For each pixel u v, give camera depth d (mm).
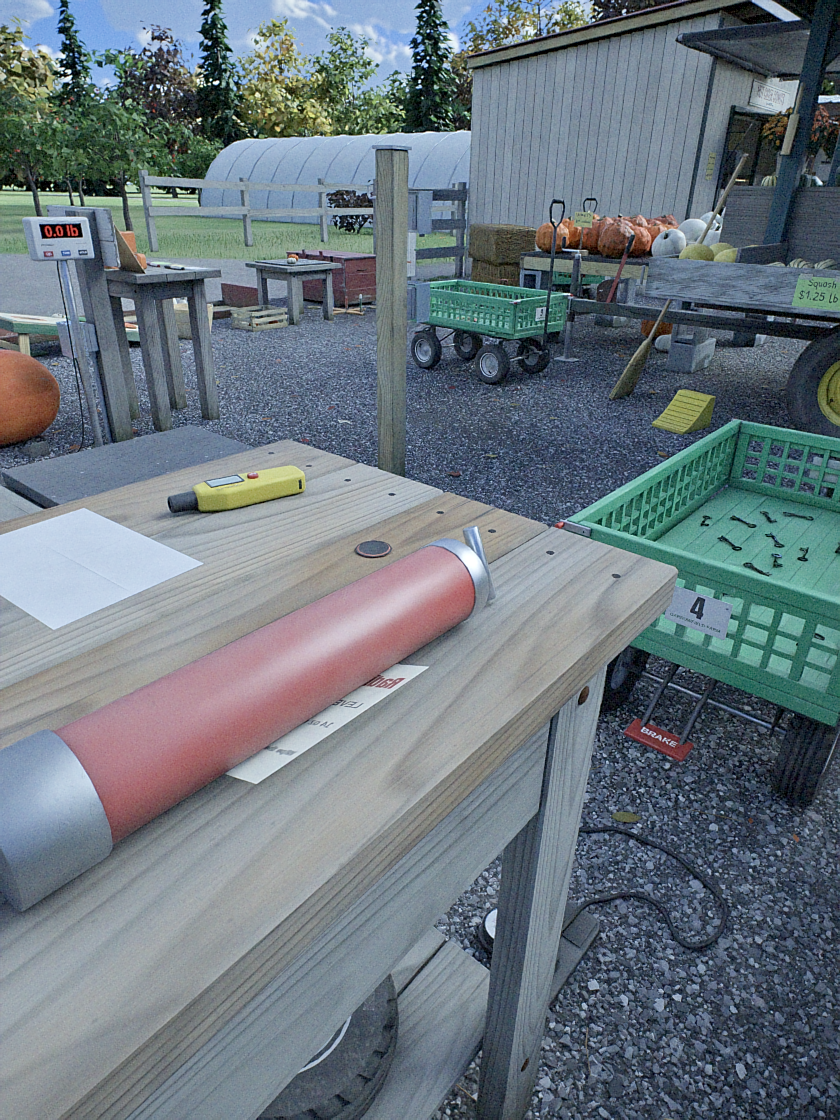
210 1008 282
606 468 3292
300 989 407
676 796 1502
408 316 2776
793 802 1430
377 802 356
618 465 3327
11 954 283
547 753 598
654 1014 1099
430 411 4064
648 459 3419
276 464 788
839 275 2995
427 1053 836
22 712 411
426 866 485
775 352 5846
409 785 367
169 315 3780
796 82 9626
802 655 1219
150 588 541
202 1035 283
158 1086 272
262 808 351
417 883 482
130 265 3271
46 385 3314
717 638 1415
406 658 467
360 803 356
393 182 2492
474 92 9441
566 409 4183
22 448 3272
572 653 476
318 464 791
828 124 6493
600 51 8273
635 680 1773
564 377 4891
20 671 446
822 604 1166
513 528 651
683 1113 983
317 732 382
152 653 466
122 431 3456
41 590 534
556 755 604
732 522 1918
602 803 1481
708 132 8060
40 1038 255
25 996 268
